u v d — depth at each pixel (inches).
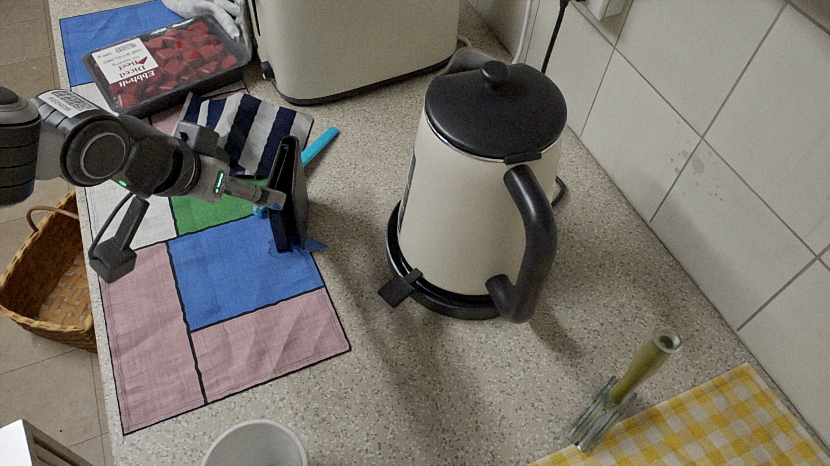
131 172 15.33
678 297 25.28
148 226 26.41
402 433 21.58
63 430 56.18
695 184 24.12
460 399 22.38
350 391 22.42
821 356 21.02
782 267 21.40
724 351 23.90
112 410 21.71
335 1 26.83
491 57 21.02
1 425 56.27
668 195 25.80
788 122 19.44
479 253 21.56
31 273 61.34
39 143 12.81
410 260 23.98
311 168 28.77
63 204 63.24
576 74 29.31
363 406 22.11
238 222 26.69
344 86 30.77
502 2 33.74
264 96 31.58
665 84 23.98
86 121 13.44
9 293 59.04
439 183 19.91
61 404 57.59
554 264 26.04
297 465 19.16
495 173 18.66
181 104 30.90
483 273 22.44
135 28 34.39
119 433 21.25
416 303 24.69
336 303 24.56
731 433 21.95
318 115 30.89
